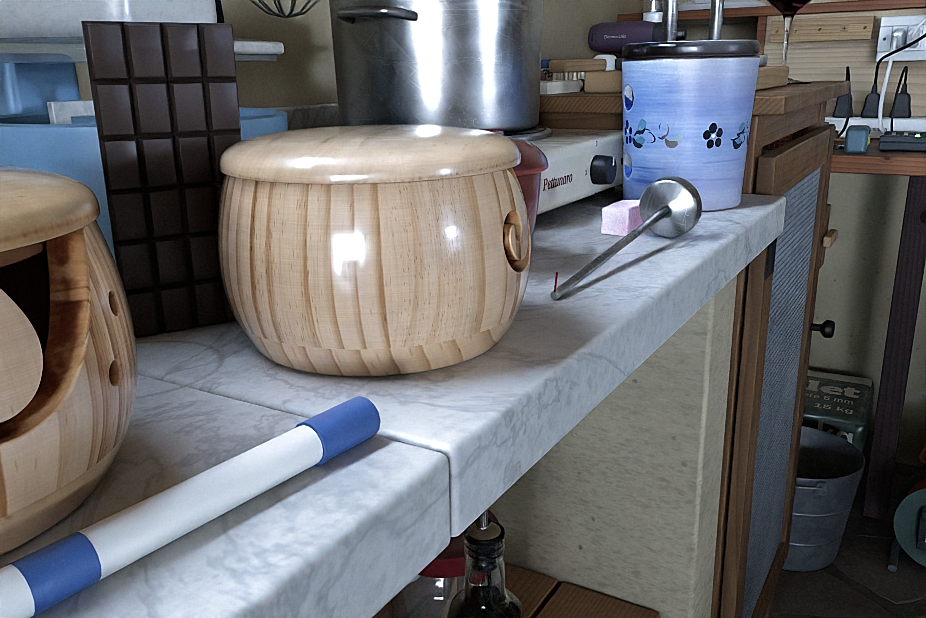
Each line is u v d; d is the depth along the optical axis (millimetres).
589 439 921
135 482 285
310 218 346
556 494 964
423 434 317
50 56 633
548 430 380
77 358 246
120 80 396
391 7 702
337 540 250
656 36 1612
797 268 1169
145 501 243
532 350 407
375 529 265
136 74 396
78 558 221
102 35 384
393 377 375
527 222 405
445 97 746
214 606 219
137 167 409
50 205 241
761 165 885
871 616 1554
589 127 975
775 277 1024
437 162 348
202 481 254
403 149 350
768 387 1089
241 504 269
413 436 316
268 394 359
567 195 734
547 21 1646
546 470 962
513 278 388
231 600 221
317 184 345
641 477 899
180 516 244
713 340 826
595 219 744
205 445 312
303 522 258
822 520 1631
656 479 890
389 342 361
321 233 345
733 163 763
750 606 1205
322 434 288
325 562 244
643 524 914
